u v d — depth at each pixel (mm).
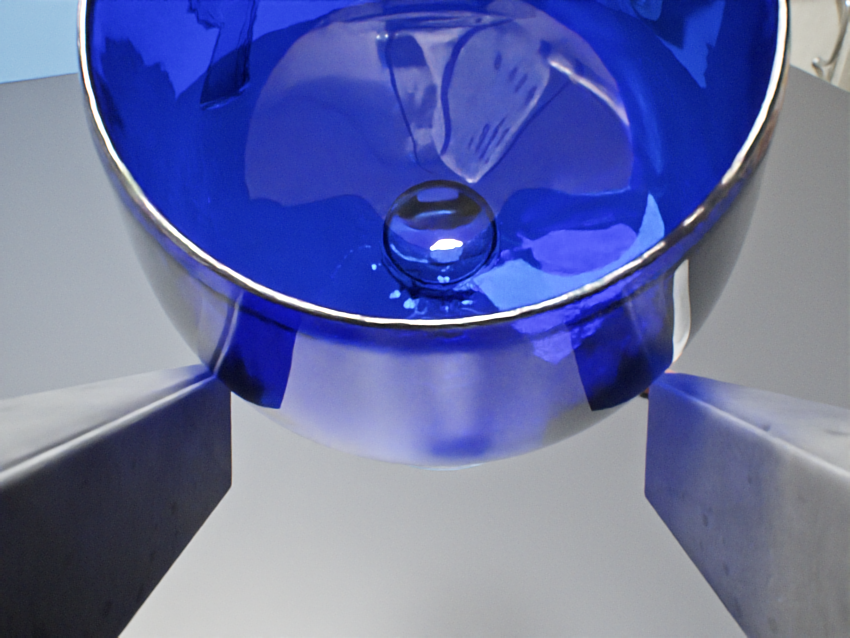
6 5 891
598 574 372
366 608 362
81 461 63
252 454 442
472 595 365
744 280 560
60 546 59
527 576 373
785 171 690
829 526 58
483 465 429
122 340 530
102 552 67
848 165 694
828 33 1371
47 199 697
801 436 67
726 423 79
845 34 1328
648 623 351
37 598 56
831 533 58
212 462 100
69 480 61
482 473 425
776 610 66
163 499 82
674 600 360
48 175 736
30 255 622
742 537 74
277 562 384
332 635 352
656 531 390
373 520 402
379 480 423
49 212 678
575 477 420
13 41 916
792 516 64
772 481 68
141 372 502
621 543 385
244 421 463
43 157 768
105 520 67
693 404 89
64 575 60
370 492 417
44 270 604
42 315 556
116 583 70
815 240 599
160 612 364
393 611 360
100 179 725
